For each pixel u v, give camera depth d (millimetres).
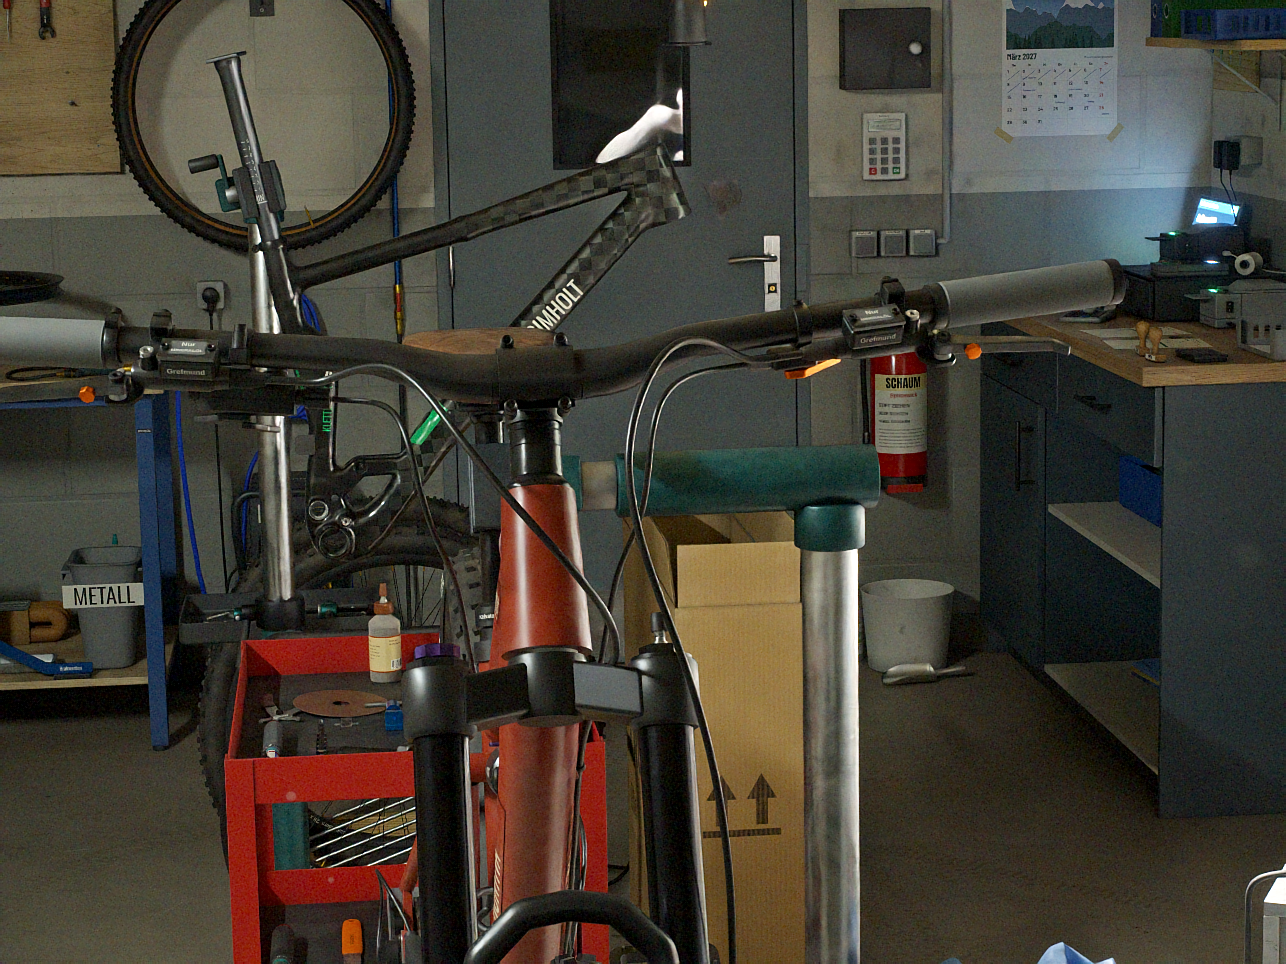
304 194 6985
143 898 5429
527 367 1753
